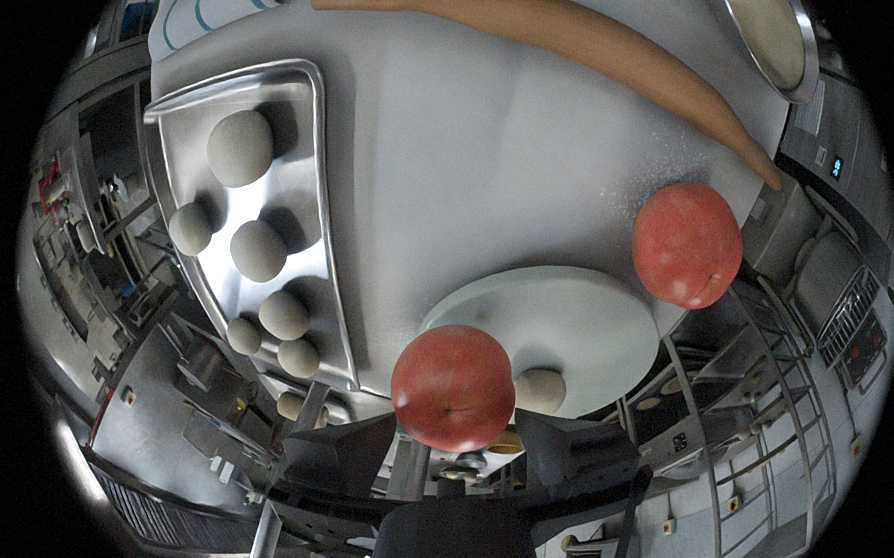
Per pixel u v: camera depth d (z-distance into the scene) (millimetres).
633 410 1545
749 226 781
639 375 240
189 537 738
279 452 2247
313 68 118
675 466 924
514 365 243
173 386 1399
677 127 129
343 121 159
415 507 68
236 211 212
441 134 161
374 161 177
